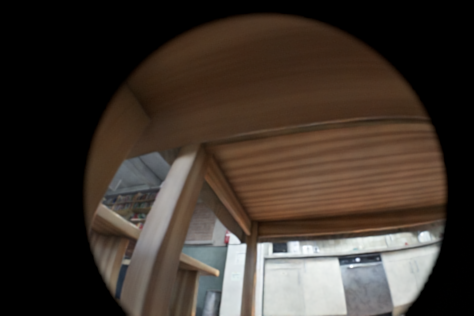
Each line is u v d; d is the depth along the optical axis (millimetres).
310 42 84
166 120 128
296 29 78
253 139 388
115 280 336
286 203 784
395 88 99
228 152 533
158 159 3995
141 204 3941
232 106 120
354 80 100
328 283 1939
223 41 84
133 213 3953
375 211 831
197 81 104
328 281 1953
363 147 497
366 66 91
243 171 606
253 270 784
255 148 517
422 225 838
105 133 85
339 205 787
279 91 110
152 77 98
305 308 1827
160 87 105
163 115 124
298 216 891
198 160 383
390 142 472
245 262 814
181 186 317
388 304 1644
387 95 105
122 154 99
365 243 2641
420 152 491
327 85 104
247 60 94
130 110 104
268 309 1897
